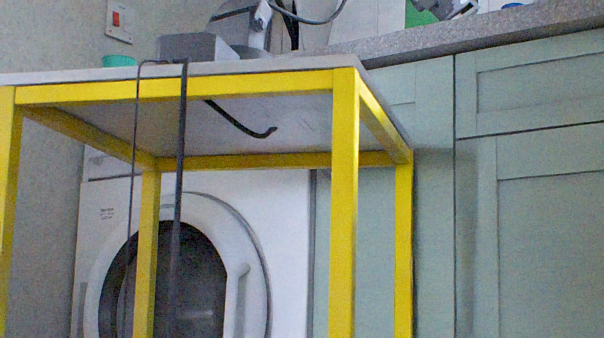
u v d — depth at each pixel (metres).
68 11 2.009
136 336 1.530
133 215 1.782
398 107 1.550
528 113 1.401
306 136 1.404
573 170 1.345
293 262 1.594
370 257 1.534
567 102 1.367
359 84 1.080
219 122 1.331
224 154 1.552
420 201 1.487
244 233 1.643
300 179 1.615
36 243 1.887
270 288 1.625
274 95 1.090
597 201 1.324
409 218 1.449
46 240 1.908
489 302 1.388
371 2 2.332
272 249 1.626
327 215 1.590
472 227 1.425
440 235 1.455
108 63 2.008
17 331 1.831
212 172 1.741
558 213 1.356
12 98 1.161
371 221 1.545
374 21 2.317
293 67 1.070
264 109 1.251
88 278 1.897
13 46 1.883
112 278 1.812
